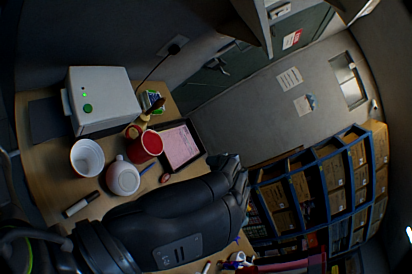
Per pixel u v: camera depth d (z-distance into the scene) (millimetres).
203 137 2305
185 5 326
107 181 330
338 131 1420
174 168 575
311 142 1628
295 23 673
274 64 1630
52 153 245
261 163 1888
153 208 92
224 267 513
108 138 408
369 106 1108
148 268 78
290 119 1706
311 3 447
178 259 89
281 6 448
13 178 351
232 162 155
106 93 307
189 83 1008
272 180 1503
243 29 470
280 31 743
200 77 1011
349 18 259
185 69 767
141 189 430
